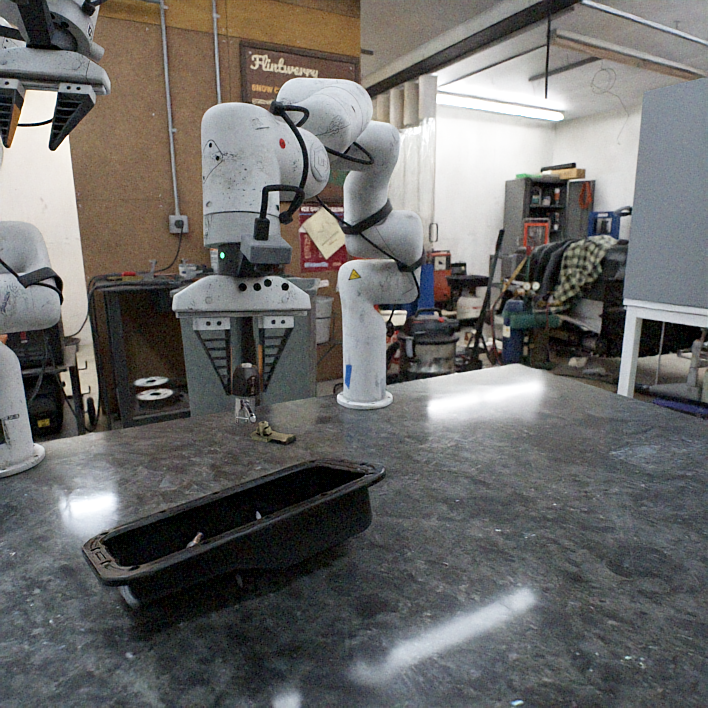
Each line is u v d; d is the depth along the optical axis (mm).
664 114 1612
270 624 486
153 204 3004
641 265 1744
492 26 3663
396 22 3927
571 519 659
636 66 4650
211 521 603
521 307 3913
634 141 6554
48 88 549
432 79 4655
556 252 4276
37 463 831
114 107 2808
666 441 899
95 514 680
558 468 803
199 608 507
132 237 2985
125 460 846
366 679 423
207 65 2991
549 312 3931
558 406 1090
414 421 1012
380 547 606
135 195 2948
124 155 2879
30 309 783
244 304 496
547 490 735
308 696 408
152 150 2943
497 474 786
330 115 646
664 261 1671
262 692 411
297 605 511
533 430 959
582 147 7245
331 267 3635
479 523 654
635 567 561
